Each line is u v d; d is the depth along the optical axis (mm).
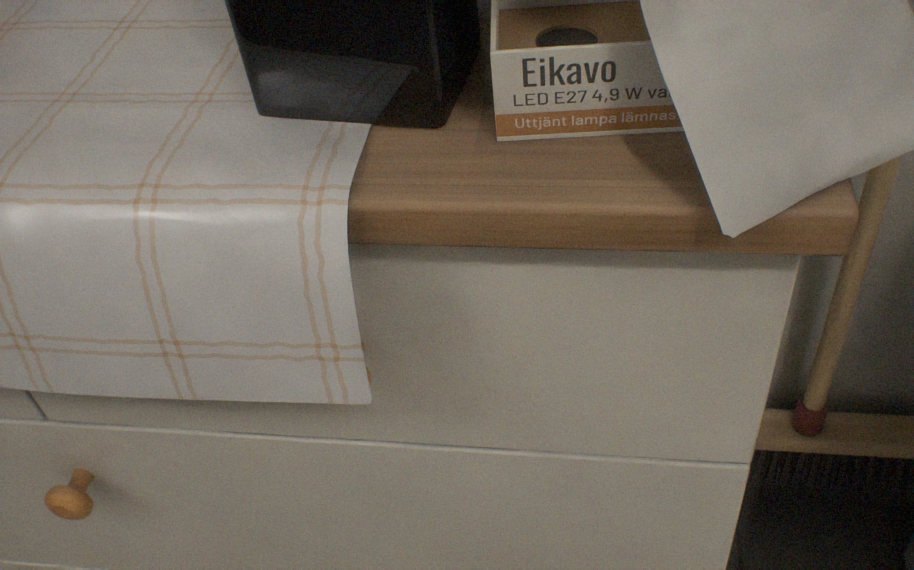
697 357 458
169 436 582
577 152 401
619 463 534
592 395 492
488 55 468
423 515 609
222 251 400
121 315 423
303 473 592
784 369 1050
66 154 429
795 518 1202
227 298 409
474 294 448
